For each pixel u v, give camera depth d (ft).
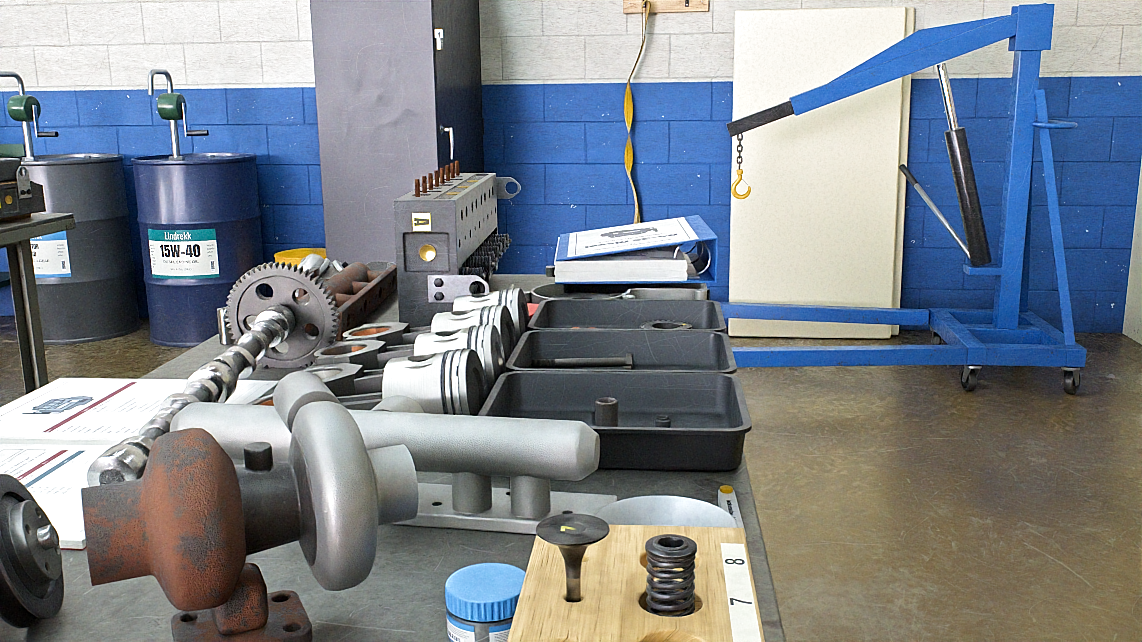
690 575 1.831
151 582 2.517
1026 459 10.959
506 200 17.064
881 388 13.555
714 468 3.164
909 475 10.559
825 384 13.767
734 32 15.681
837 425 12.122
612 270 5.582
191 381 3.572
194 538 1.998
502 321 4.082
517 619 1.796
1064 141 15.783
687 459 3.161
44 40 17.441
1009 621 7.693
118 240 16.834
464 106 15.430
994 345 13.108
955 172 13.646
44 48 17.472
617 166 16.713
